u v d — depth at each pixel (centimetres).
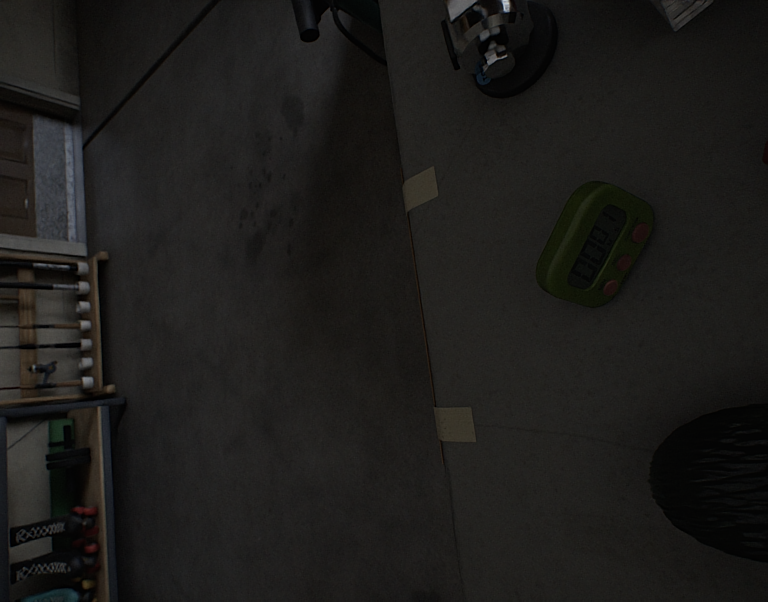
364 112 144.4
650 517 27.2
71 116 301.9
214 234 195.7
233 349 184.9
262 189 175.8
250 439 176.4
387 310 136.6
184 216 211.7
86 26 294.8
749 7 25.0
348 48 149.4
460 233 35.7
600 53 29.7
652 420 27.3
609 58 29.3
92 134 284.7
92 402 233.1
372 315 140.2
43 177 286.7
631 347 28.1
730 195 25.3
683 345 26.4
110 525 228.8
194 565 198.7
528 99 32.6
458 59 30.8
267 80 175.7
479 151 34.8
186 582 202.3
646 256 27.7
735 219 25.1
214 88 198.8
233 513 182.0
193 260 205.8
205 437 195.9
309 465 155.7
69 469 230.6
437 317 36.8
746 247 24.8
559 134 31.1
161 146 227.4
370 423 139.5
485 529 33.7
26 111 286.9
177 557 207.7
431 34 37.8
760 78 24.6
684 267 26.5
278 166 170.2
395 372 134.2
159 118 229.5
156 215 228.8
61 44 297.9
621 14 28.9
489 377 33.8
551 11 31.7
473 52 30.2
